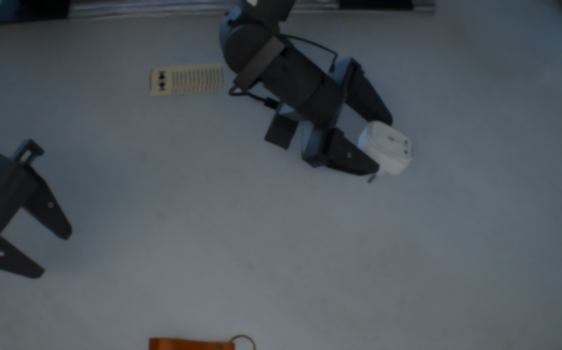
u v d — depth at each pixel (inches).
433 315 26.49
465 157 30.69
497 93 32.93
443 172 30.17
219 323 25.85
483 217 29.05
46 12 32.74
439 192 29.60
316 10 34.66
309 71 23.67
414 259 27.80
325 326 26.04
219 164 29.67
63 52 32.61
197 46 33.21
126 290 26.30
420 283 27.23
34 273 19.97
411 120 31.61
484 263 27.85
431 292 27.03
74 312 25.61
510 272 27.67
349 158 25.13
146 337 25.32
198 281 26.73
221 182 29.20
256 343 25.51
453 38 34.73
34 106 30.76
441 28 35.06
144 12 33.62
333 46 33.75
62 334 25.07
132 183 28.90
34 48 32.68
